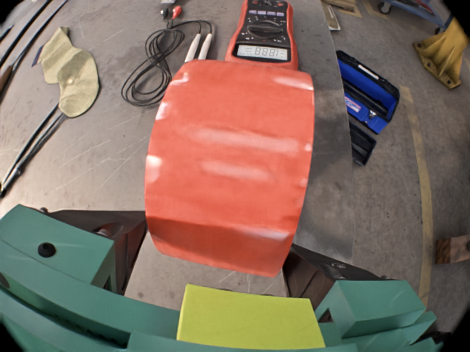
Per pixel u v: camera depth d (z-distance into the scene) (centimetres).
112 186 24.0
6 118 29.6
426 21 163.2
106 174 24.4
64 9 40.7
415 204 105.4
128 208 23.1
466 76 136.6
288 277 11.7
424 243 97.9
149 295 20.3
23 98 30.5
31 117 28.6
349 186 22.6
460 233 96.1
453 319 78.0
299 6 32.5
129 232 8.4
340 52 130.9
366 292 7.0
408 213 104.3
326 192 22.6
